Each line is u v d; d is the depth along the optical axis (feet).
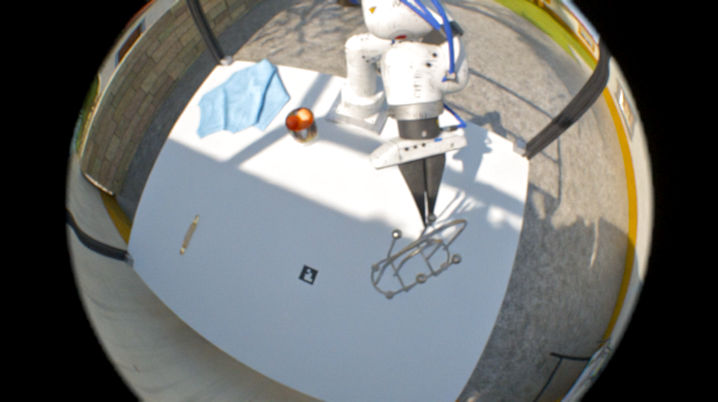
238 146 2.391
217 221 2.185
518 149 2.306
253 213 2.207
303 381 1.805
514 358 4.208
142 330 1.659
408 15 0.792
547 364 3.993
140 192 5.282
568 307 4.438
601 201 5.249
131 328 1.428
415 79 0.878
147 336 1.651
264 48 6.545
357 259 2.109
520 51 6.886
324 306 2.003
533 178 5.390
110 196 4.908
